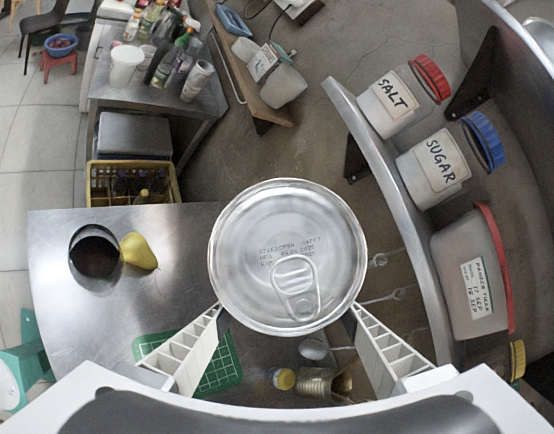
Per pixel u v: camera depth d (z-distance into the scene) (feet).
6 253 1.807
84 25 3.700
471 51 0.758
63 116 3.408
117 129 3.041
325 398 1.400
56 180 3.004
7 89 2.130
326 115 1.882
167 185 3.288
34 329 1.722
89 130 2.070
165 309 1.366
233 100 2.831
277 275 0.382
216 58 3.156
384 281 1.580
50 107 3.165
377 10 1.356
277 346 1.802
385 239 1.579
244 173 2.714
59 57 2.951
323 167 1.946
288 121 2.007
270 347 1.754
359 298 1.734
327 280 0.374
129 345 1.073
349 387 1.524
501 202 0.938
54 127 3.186
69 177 3.237
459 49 0.971
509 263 0.876
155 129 3.587
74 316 0.908
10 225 2.015
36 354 1.045
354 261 0.379
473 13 0.454
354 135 0.951
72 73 3.778
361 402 1.337
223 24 2.242
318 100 1.925
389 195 0.857
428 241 0.912
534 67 0.291
